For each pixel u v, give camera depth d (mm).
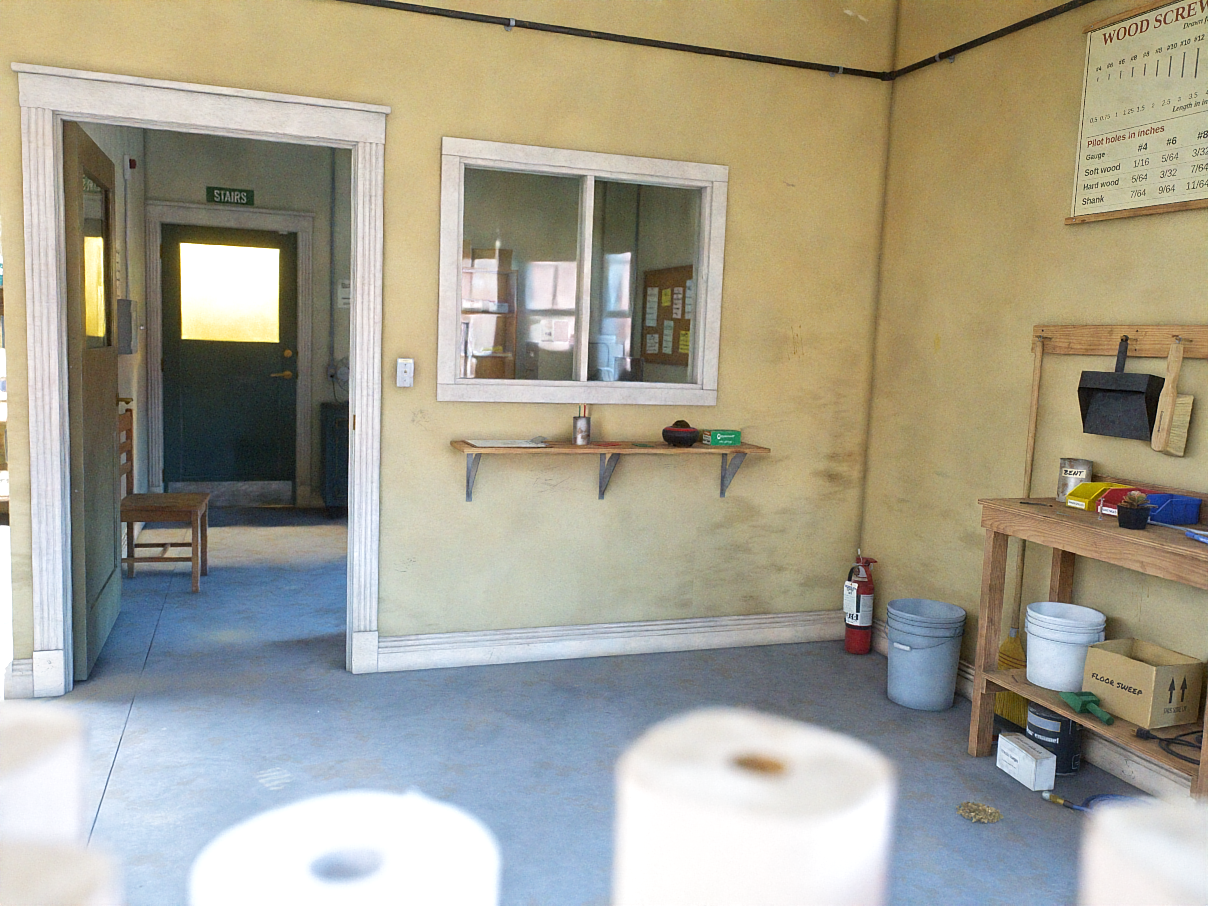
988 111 3938
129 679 3860
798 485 4610
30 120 3441
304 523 7047
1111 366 3375
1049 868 2714
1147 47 3237
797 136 4404
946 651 3831
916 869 2677
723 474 4474
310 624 4659
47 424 3561
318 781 3054
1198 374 3069
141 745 3266
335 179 7488
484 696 3820
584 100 4075
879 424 4613
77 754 569
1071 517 3052
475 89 3928
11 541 3583
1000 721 3779
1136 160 3274
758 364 4471
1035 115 3704
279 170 7355
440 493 4068
